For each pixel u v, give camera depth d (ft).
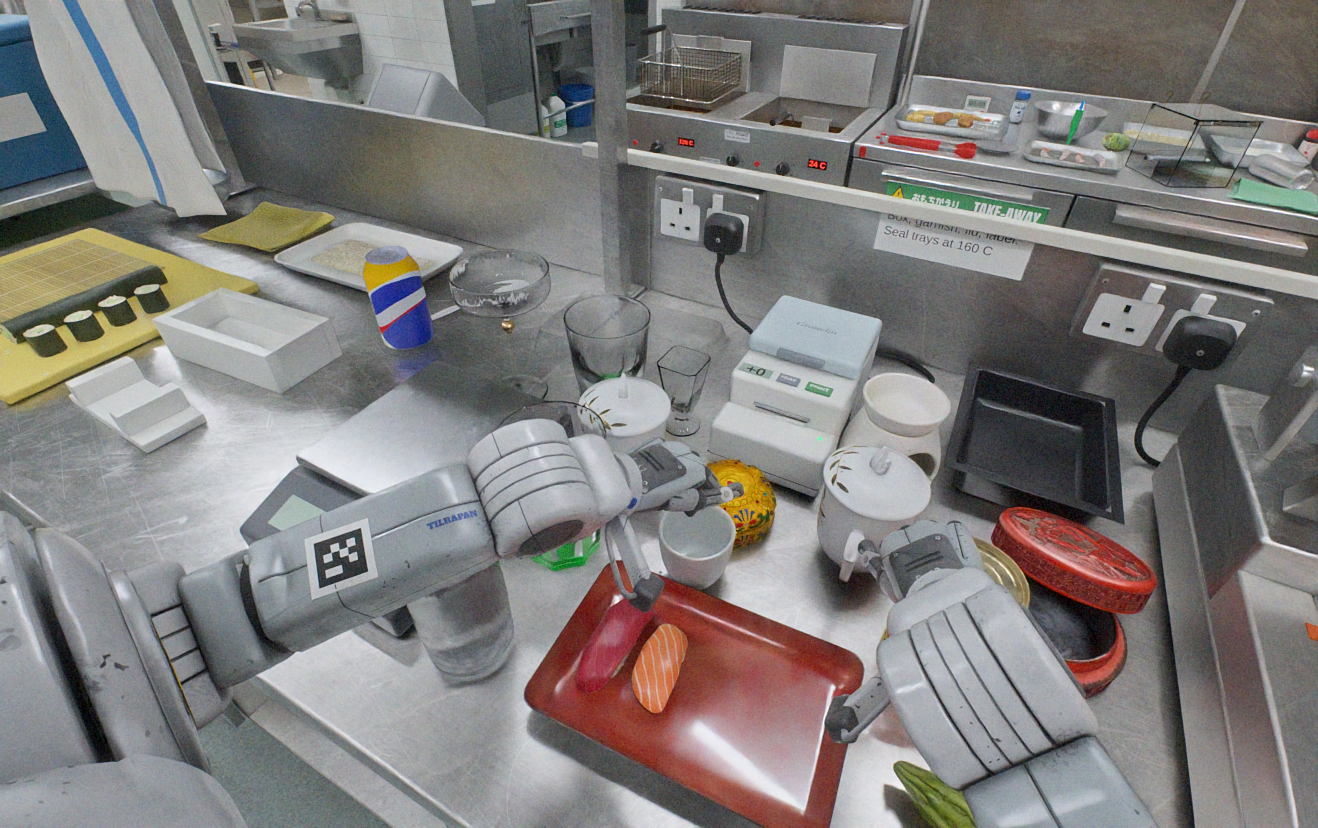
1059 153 5.797
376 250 2.536
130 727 0.315
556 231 3.244
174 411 2.270
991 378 2.404
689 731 1.449
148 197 3.410
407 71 7.662
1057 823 0.659
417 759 1.398
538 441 1.076
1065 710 0.683
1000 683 0.705
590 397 1.904
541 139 2.983
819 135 6.114
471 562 1.049
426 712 1.480
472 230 3.532
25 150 3.769
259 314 2.673
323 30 10.348
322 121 3.624
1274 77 5.898
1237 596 1.399
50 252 3.295
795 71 7.192
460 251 3.339
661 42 7.852
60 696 0.292
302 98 3.602
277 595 0.942
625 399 1.881
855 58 6.827
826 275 2.665
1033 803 0.680
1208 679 1.403
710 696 1.515
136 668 0.340
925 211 2.282
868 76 6.864
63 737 0.286
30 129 3.757
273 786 3.838
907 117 6.430
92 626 0.327
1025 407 2.390
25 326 2.595
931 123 6.572
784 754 1.412
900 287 2.538
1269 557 1.387
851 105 7.109
